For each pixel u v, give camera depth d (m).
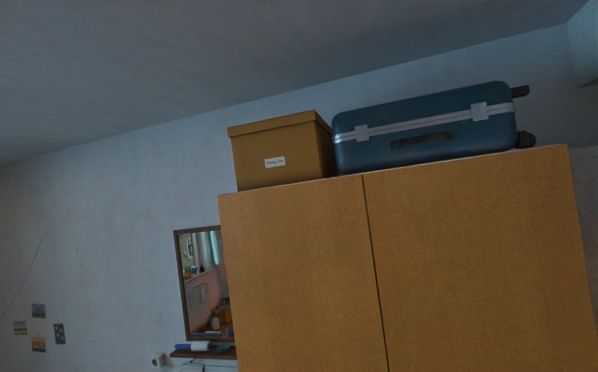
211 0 0.814
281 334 0.989
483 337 0.809
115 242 1.976
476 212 0.808
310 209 0.951
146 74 1.185
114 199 1.971
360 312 0.909
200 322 1.771
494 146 0.897
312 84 1.529
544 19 1.165
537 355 0.773
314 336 0.955
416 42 1.218
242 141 1.112
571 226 0.745
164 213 1.850
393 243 0.876
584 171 1.064
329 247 0.934
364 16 0.986
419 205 0.852
